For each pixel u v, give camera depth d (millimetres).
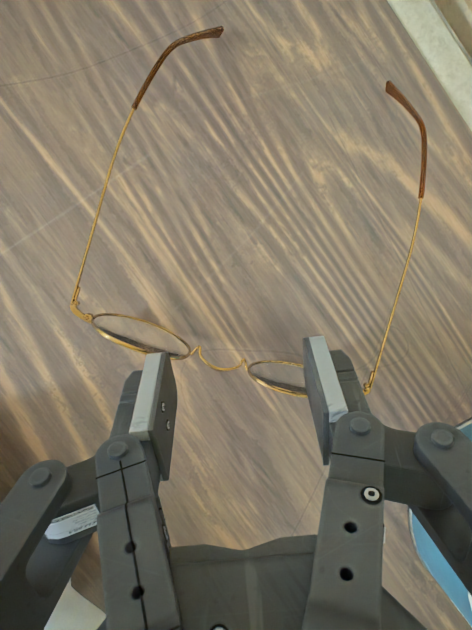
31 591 100
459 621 225
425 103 210
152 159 206
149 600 80
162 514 121
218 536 217
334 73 208
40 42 202
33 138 204
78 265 207
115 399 211
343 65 208
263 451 216
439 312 216
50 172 205
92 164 205
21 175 204
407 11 209
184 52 204
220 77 206
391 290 214
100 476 109
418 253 214
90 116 204
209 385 213
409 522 218
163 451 131
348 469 104
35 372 209
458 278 216
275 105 207
